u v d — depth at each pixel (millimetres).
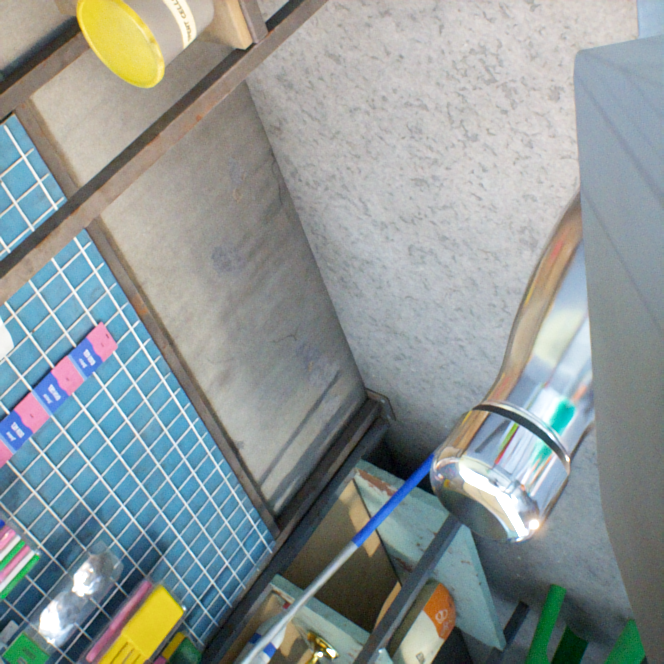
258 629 2219
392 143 1625
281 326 2066
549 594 2537
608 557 2226
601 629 2562
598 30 1191
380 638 2056
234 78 1124
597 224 86
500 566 2705
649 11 459
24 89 1362
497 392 338
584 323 339
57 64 1394
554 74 1288
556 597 2517
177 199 1716
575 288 346
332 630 2161
